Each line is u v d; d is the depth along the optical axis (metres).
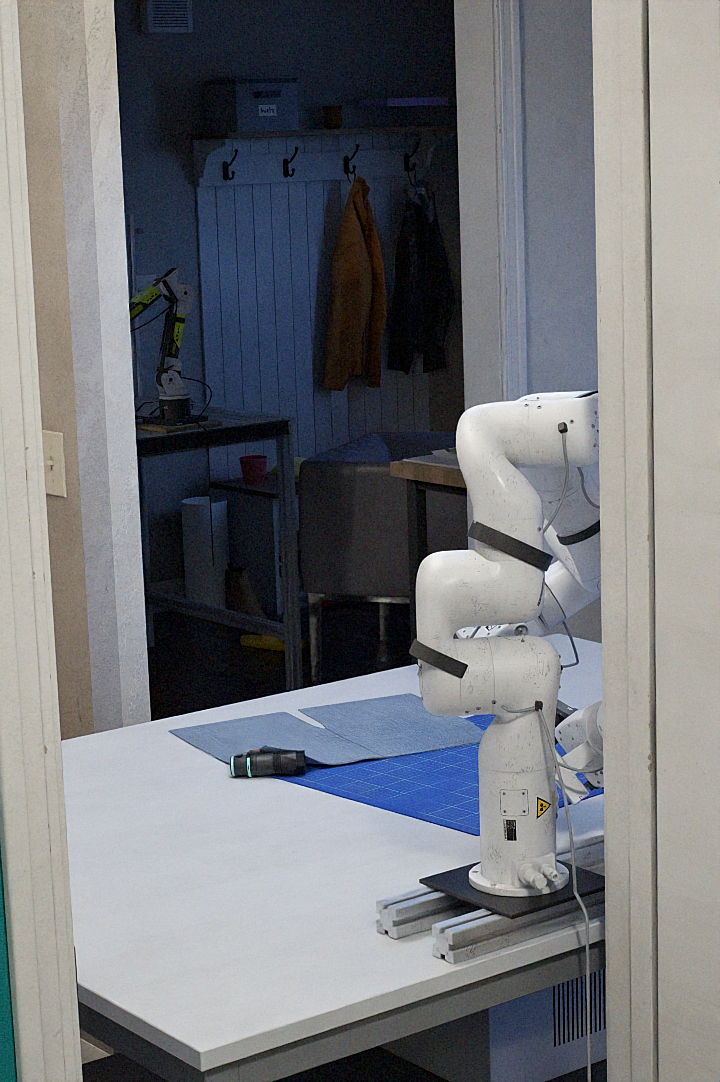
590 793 3.290
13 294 1.914
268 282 8.487
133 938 2.766
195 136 8.166
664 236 2.376
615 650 2.602
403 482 6.972
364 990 2.574
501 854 2.745
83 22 3.747
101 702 3.943
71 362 3.823
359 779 3.402
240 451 8.504
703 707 2.423
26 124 3.828
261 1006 2.537
